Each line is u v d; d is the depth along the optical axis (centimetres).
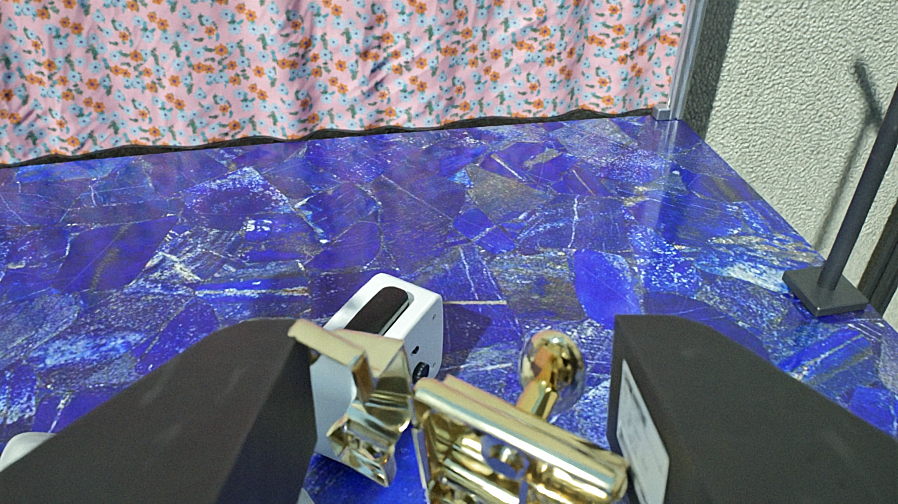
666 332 11.1
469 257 69.9
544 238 72.8
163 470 7.8
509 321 62.2
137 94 83.4
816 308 62.7
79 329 60.1
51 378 55.2
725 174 84.8
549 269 68.5
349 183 81.3
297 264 68.5
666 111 96.0
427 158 86.5
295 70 84.6
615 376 11.8
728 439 8.2
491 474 13.5
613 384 11.9
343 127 91.8
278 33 81.1
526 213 76.7
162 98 83.8
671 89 95.5
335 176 82.5
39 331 59.7
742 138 121.2
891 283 131.7
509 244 71.9
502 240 72.4
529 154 87.8
